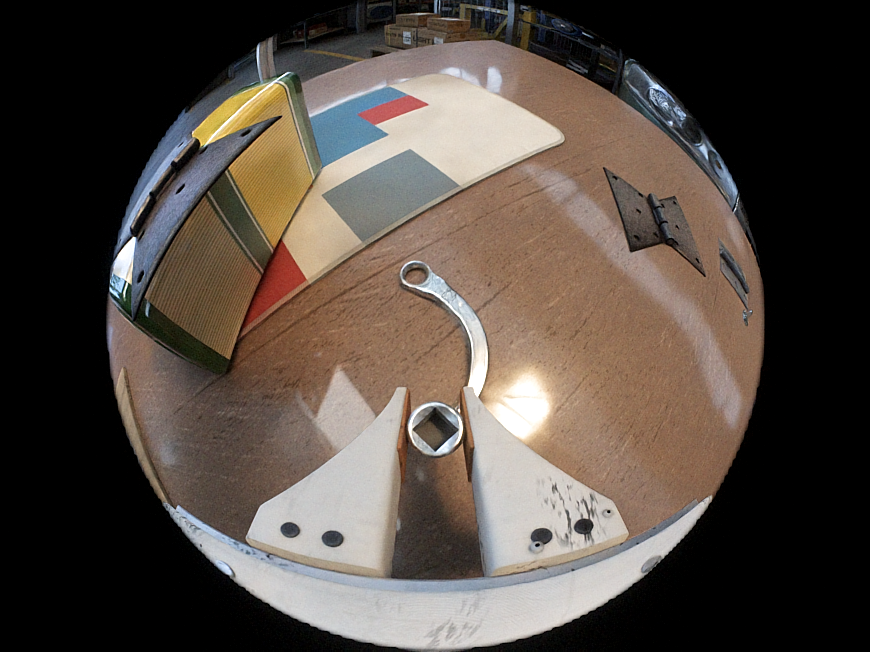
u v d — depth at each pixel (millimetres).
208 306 135
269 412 161
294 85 141
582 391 169
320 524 52
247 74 2399
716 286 204
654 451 152
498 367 174
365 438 85
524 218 216
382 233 205
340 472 70
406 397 111
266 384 167
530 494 62
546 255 204
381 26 2869
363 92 298
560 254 205
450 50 380
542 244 208
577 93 328
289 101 145
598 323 186
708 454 144
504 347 179
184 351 119
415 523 140
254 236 164
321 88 314
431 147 243
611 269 202
